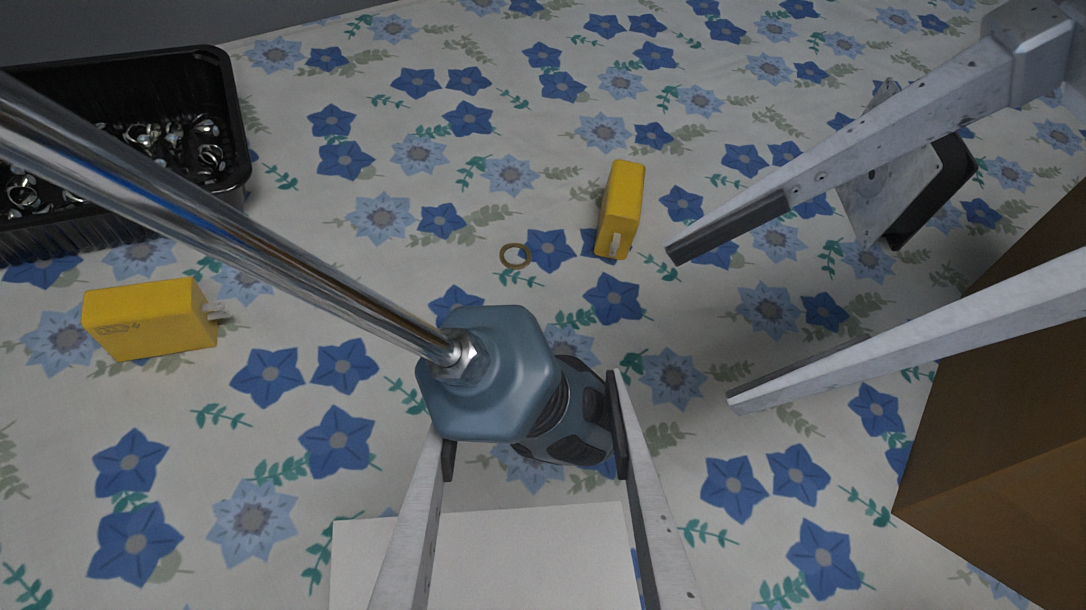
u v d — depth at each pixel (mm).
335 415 474
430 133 647
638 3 822
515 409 128
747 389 136
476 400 127
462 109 672
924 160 548
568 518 445
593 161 654
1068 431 358
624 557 439
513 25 764
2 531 406
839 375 130
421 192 603
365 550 404
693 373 532
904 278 619
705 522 464
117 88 575
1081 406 358
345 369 495
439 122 658
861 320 584
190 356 485
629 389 516
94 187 54
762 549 459
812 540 467
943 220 670
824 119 739
